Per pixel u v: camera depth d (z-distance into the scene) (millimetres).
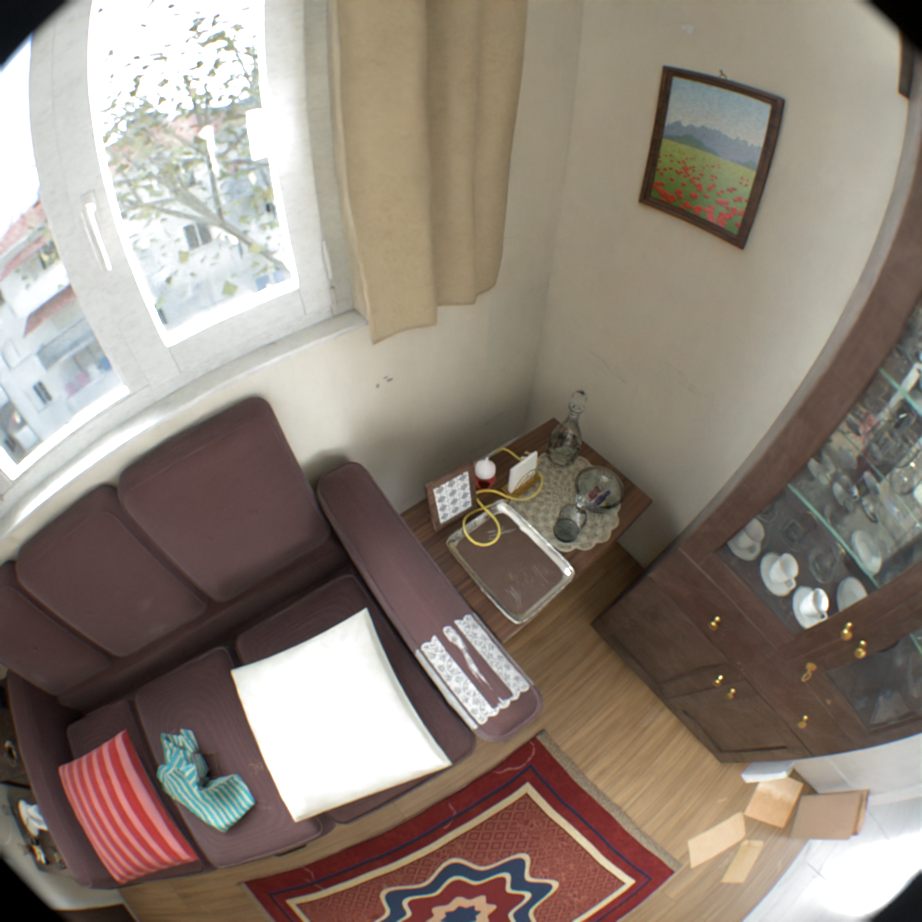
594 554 994
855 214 338
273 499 835
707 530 636
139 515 626
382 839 788
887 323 226
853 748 353
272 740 595
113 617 629
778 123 346
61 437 505
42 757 310
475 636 756
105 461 599
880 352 250
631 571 1456
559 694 1152
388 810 867
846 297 453
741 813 733
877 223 302
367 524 902
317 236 654
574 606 1366
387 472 1342
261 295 691
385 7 265
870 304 237
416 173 529
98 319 450
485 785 940
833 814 447
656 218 753
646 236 807
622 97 588
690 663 841
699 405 936
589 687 1164
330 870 675
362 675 701
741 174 502
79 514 538
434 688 844
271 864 644
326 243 667
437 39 376
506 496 1097
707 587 688
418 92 412
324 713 634
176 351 607
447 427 1391
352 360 929
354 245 713
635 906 548
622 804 865
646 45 427
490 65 456
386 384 1062
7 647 367
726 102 407
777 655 556
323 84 425
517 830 828
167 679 734
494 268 879
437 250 743
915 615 252
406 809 875
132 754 507
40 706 448
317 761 574
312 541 999
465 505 1044
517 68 466
